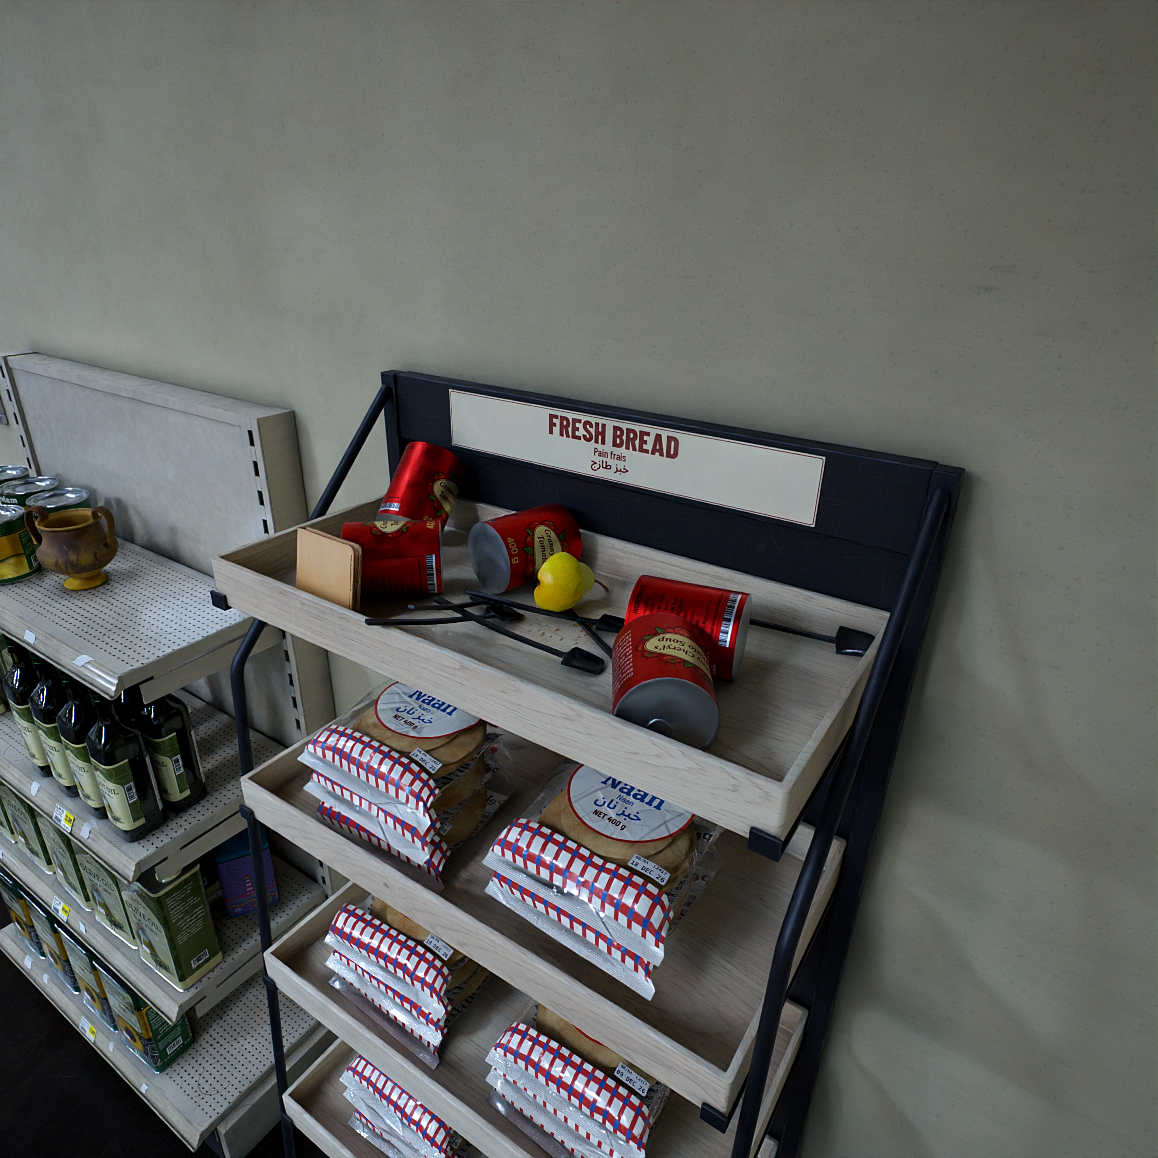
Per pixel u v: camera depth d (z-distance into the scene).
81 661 1.210
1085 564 0.710
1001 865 0.859
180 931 1.399
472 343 1.016
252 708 1.585
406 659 0.753
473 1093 1.010
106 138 1.296
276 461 1.268
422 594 0.933
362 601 0.913
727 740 0.689
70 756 1.311
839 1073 1.108
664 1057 0.713
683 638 0.681
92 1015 1.764
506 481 1.050
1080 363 0.659
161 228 1.298
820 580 0.846
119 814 1.279
